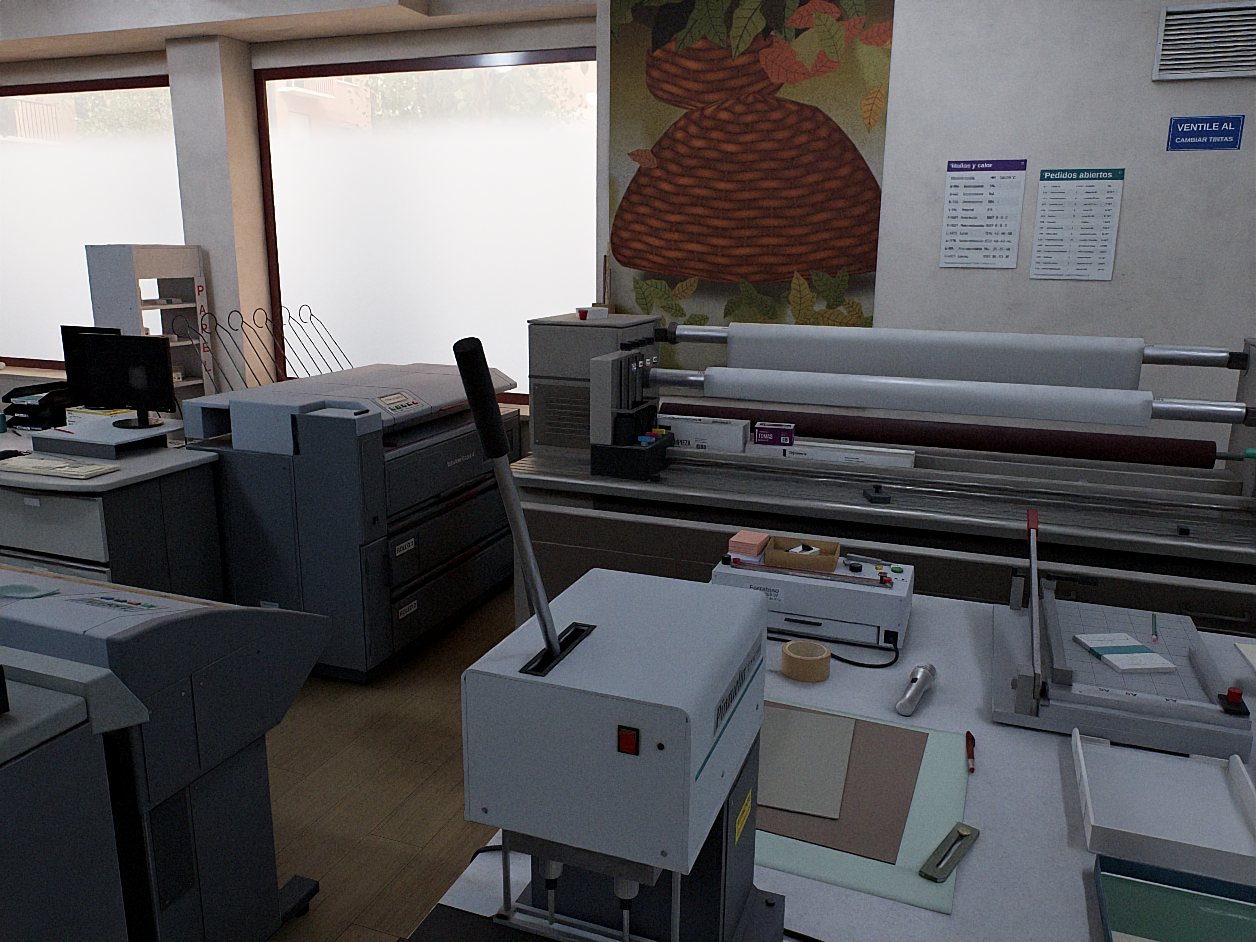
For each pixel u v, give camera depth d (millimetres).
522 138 4750
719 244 4235
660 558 2988
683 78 4139
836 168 3993
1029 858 1346
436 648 4174
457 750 3339
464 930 969
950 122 3811
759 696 1082
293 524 3683
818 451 3172
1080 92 3630
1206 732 1593
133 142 5618
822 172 4016
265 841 2289
